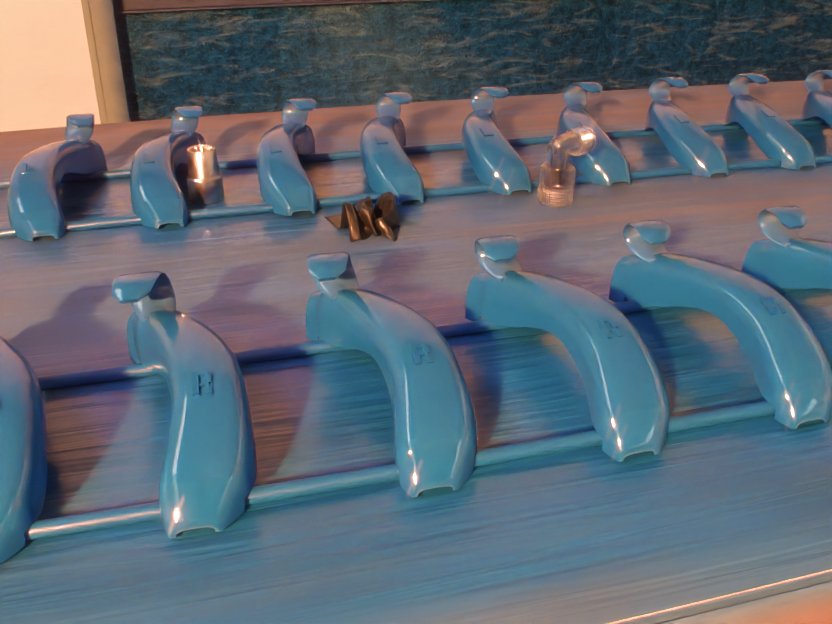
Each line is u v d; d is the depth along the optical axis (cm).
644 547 36.0
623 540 36.4
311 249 63.8
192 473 36.5
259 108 158.5
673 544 36.2
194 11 147.9
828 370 44.3
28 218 64.5
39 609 32.7
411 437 39.0
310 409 45.1
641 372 42.6
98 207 71.5
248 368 48.7
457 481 39.0
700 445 42.4
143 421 44.0
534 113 99.0
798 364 44.1
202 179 71.2
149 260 61.9
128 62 148.6
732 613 33.9
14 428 36.9
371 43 158.6
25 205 64.9
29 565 34.8
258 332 52.5
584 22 167.8
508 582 34.3
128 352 50.2
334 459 41.4
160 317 45.3
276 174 70.0
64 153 72.0
